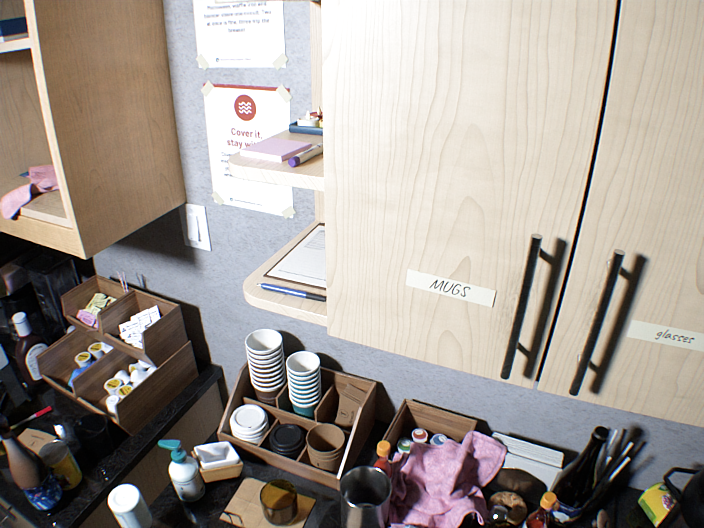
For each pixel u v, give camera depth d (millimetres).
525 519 974
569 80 424
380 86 503
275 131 968
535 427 1055
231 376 1428
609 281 459
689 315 474
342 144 554
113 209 950
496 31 430
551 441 1055
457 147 502
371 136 535
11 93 1061
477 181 510
